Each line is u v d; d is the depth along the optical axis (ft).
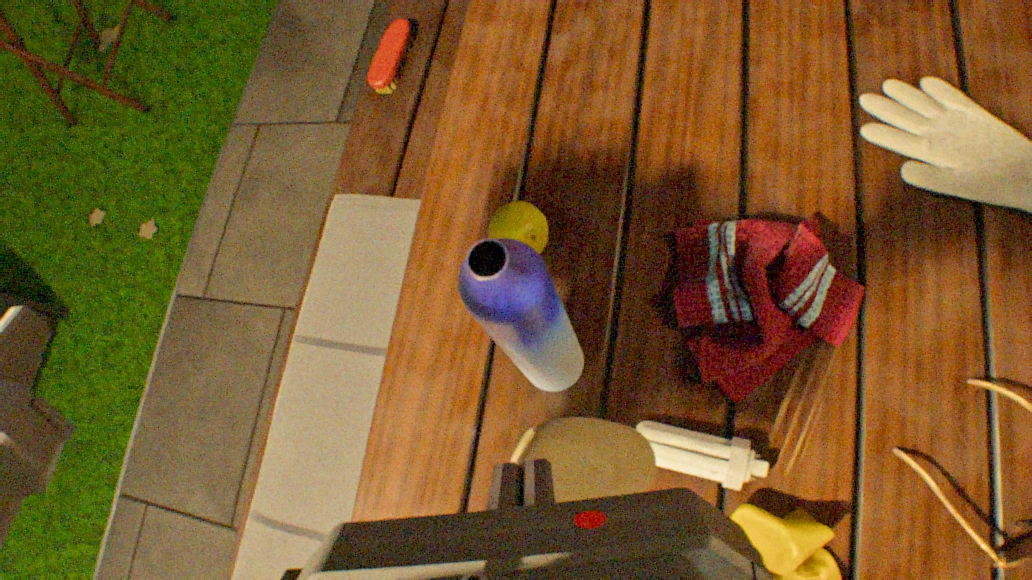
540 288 1.384
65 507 5.386
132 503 5.221
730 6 2.535
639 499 0.486
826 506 1.860
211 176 6.273
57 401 5.819
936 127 2.100
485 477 2.138
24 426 0.698
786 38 2.425
